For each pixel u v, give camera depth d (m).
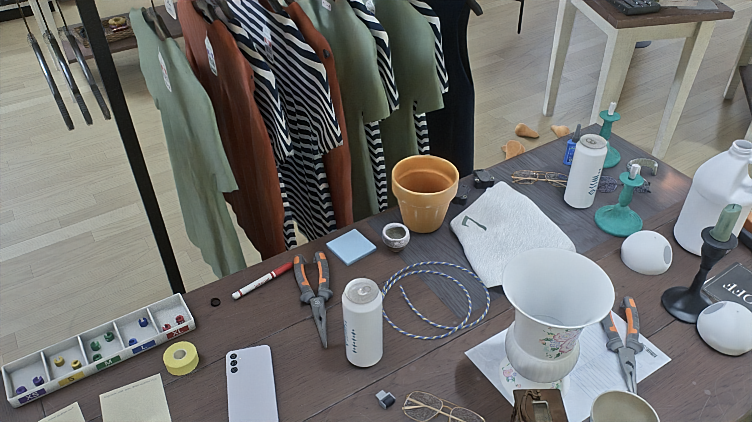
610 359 1.083
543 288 0.987
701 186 1.200
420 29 1.378
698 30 2.496
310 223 1.668
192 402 1.024
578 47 3.863
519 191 1.451
